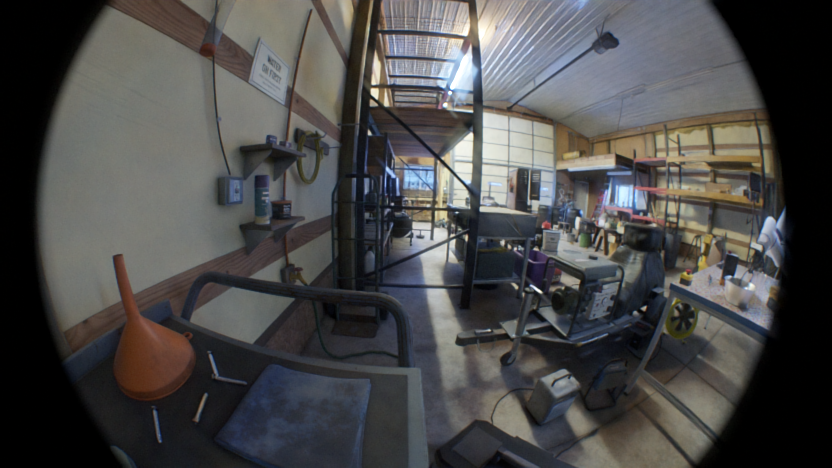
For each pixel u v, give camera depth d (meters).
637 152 5.429
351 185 2.250
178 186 0.456
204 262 0.584
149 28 0.157
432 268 3.333
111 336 0.114
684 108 2.626
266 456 0.111
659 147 4.345
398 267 3.319
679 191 3.061
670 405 0.438
